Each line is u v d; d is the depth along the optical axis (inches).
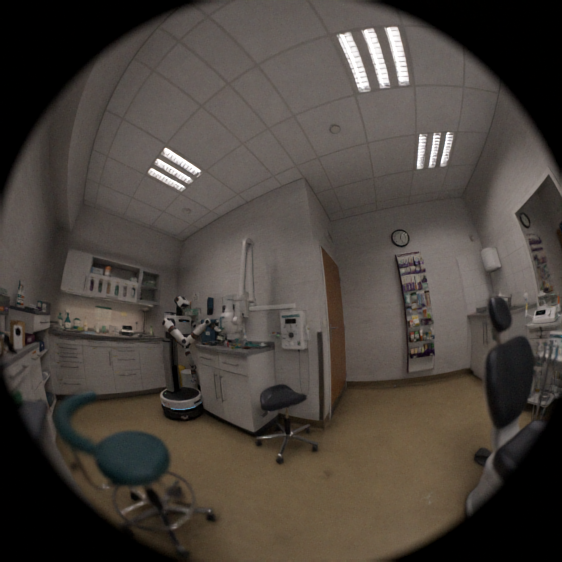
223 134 47.88
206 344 68.71
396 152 53.34
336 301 87.20
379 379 82.62
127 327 71.36
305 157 63.11
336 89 30.90
